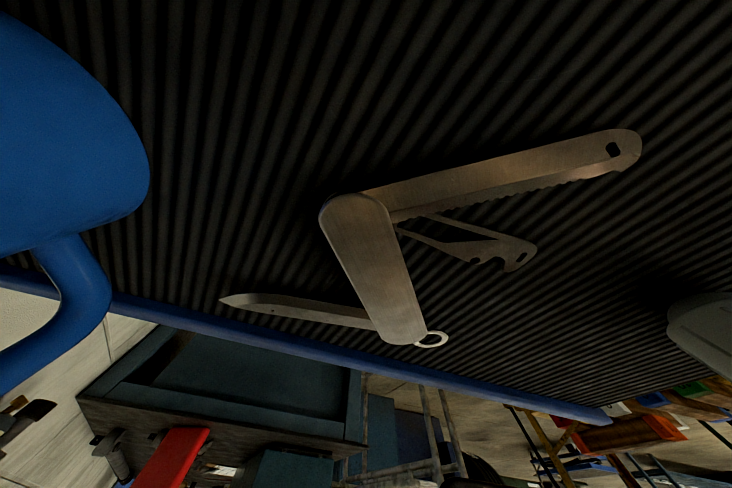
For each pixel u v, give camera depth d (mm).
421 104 60
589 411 162
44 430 451
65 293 69
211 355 689
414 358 137
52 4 52
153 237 92
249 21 52
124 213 77
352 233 72
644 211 74
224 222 86
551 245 84
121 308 110
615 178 68
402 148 67
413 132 64
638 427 1019
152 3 51
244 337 119
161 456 494
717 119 58
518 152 60
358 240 73
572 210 75
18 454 419
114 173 62
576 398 157
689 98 56
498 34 51
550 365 133
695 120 59
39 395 389
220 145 69
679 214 74
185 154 71
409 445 2313
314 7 50
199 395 594
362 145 67
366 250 76
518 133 63
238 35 54
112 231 91
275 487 537
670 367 128
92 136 55
